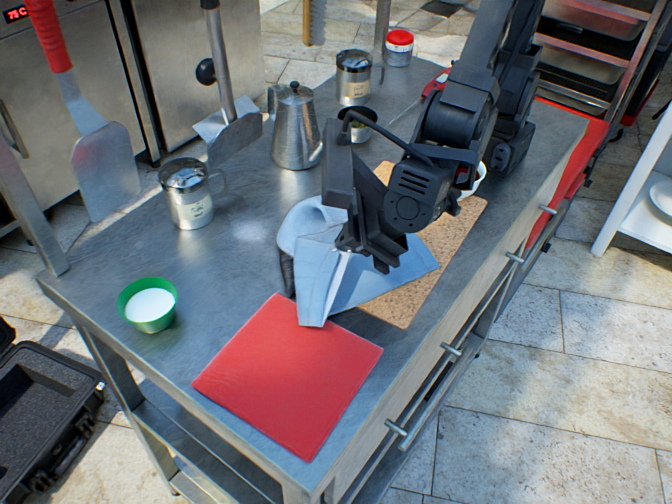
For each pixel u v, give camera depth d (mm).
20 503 1347
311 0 889
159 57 2020
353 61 1025
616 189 2282
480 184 937
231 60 2335
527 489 1437
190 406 671
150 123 2148
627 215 1936
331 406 644
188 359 688
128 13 1877
